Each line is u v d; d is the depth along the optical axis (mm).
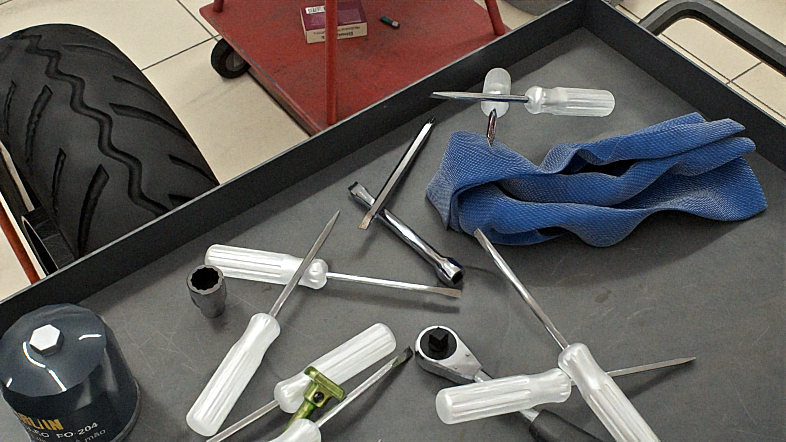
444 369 652
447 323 695
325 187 779
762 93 2028
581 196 717
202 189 1061
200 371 670
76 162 1022
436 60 1878
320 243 706
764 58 833
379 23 1951
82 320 597
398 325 694
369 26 1946
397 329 692
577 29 904
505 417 646
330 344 684
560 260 731
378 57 1885
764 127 781
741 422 643
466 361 654
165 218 710
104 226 1013
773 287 714
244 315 700
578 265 727
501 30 1915
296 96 1815
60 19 2198
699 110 833
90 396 583
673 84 844
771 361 673
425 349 659
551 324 637
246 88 2048
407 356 673
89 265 691
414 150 789
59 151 1030
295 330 692
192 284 672
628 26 855
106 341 592
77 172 1020
